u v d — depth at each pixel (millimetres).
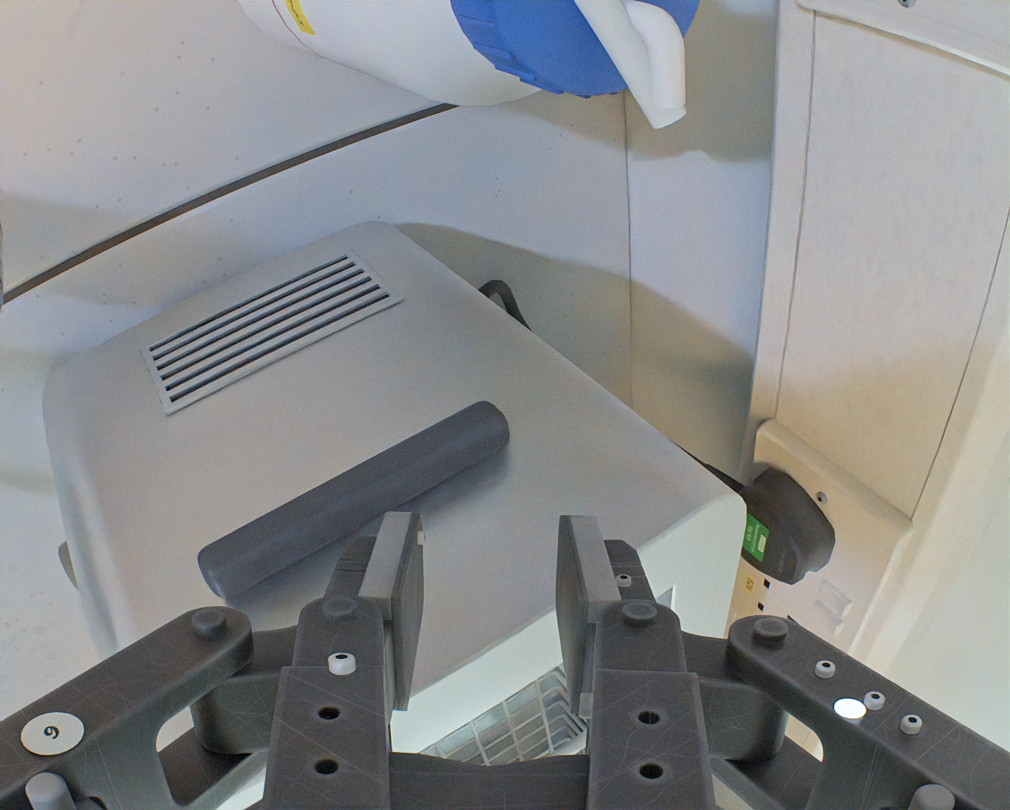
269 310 278
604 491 200
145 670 87
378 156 334
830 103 229
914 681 404
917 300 238
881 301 252
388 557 127
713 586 226
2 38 207
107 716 76
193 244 303
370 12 170
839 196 247
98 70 238
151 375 255
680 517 191
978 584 331
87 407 249
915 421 262
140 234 287
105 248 279
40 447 302
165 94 261
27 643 344
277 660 101
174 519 206
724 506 200
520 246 412
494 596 179
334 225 340
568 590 130
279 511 186
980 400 230
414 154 344
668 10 169
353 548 138
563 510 197
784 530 313
